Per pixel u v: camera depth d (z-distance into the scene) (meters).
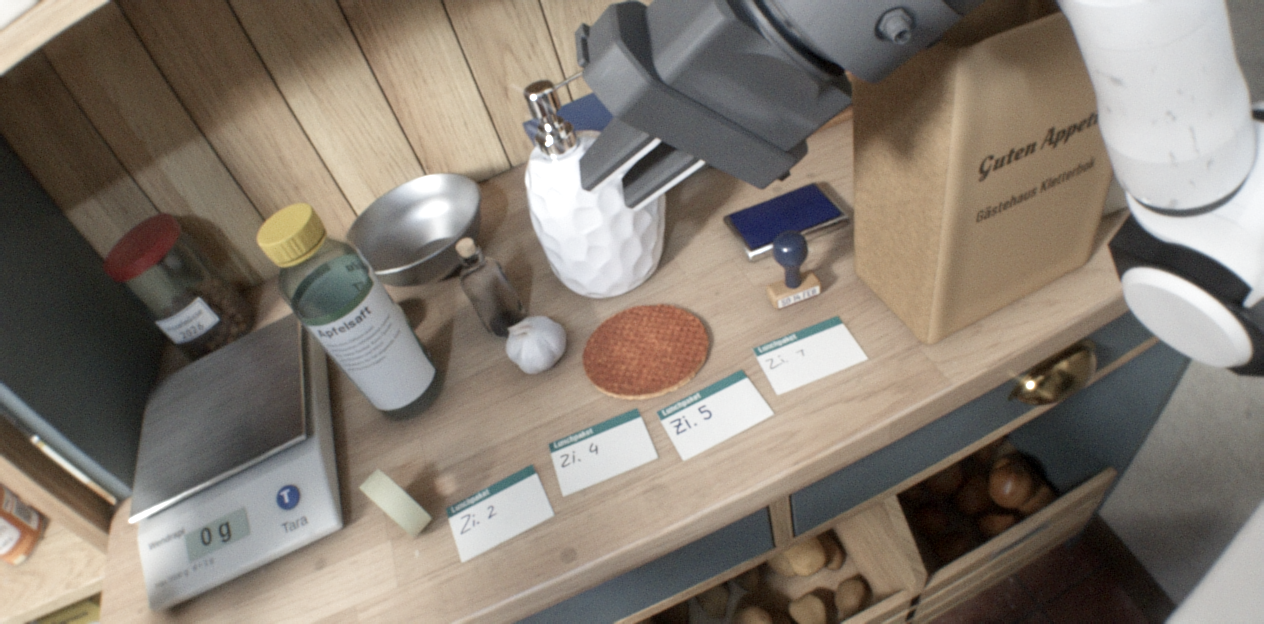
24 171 0.576
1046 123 0.380
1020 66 0.343
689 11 0.250
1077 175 0.425
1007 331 0.483
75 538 0.647
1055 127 0.385
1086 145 0.408
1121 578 1.043
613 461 0.492
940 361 0.481
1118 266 0.335
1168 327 0.319
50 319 0.554
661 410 0.512
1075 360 0.547
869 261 0.525
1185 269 0.284
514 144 0.784
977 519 1.114
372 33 0.647
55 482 0.523
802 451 0.461
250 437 0.527
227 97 0.630
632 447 0.496
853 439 0.459
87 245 0.656
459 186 0.712
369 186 0.752
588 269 0.579
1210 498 0.782
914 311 0.487
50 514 0.524
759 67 0.258
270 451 0.511
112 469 0.565
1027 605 1.084
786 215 0.608
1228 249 0.273
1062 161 0.409
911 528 1.136
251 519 0.498
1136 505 0.947
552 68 0.741
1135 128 0.266
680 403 0.512
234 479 0.518
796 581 1.127
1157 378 0.775
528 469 0.504
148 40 0.565
